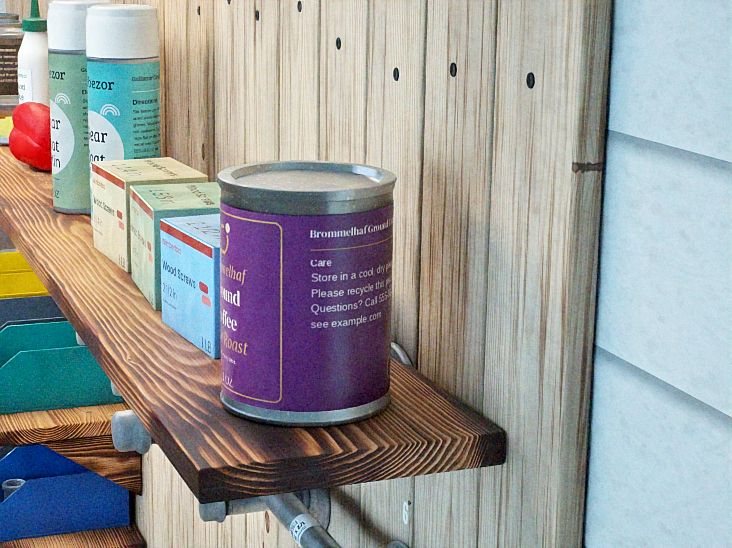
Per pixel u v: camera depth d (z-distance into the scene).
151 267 1.078
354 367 0.838
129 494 1.855
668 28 0.692
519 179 0.802
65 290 1.129
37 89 1.703
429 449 0.820
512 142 0.807
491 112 0.830
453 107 0.875
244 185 0.815
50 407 1.752
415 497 0.974
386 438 0.823
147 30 1.309
